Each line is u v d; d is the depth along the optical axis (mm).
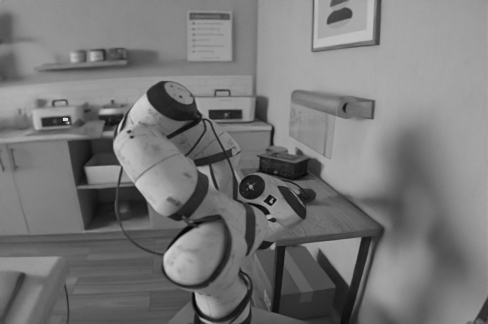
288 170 1437
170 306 1635
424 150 796
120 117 2119
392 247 960
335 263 1369
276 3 1861
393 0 817
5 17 1965
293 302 1197
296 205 774
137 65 2328
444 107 706
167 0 2172
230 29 2326
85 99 2344
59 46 2152
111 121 2102
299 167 1449
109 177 2116
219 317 615
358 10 985
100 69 2285
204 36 2318
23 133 1983
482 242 616
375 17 894
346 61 1147
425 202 805
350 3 1025
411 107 829
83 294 1682
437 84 718
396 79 876
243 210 620
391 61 885
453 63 653
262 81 2359
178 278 502
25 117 2183
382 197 1007
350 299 1126
